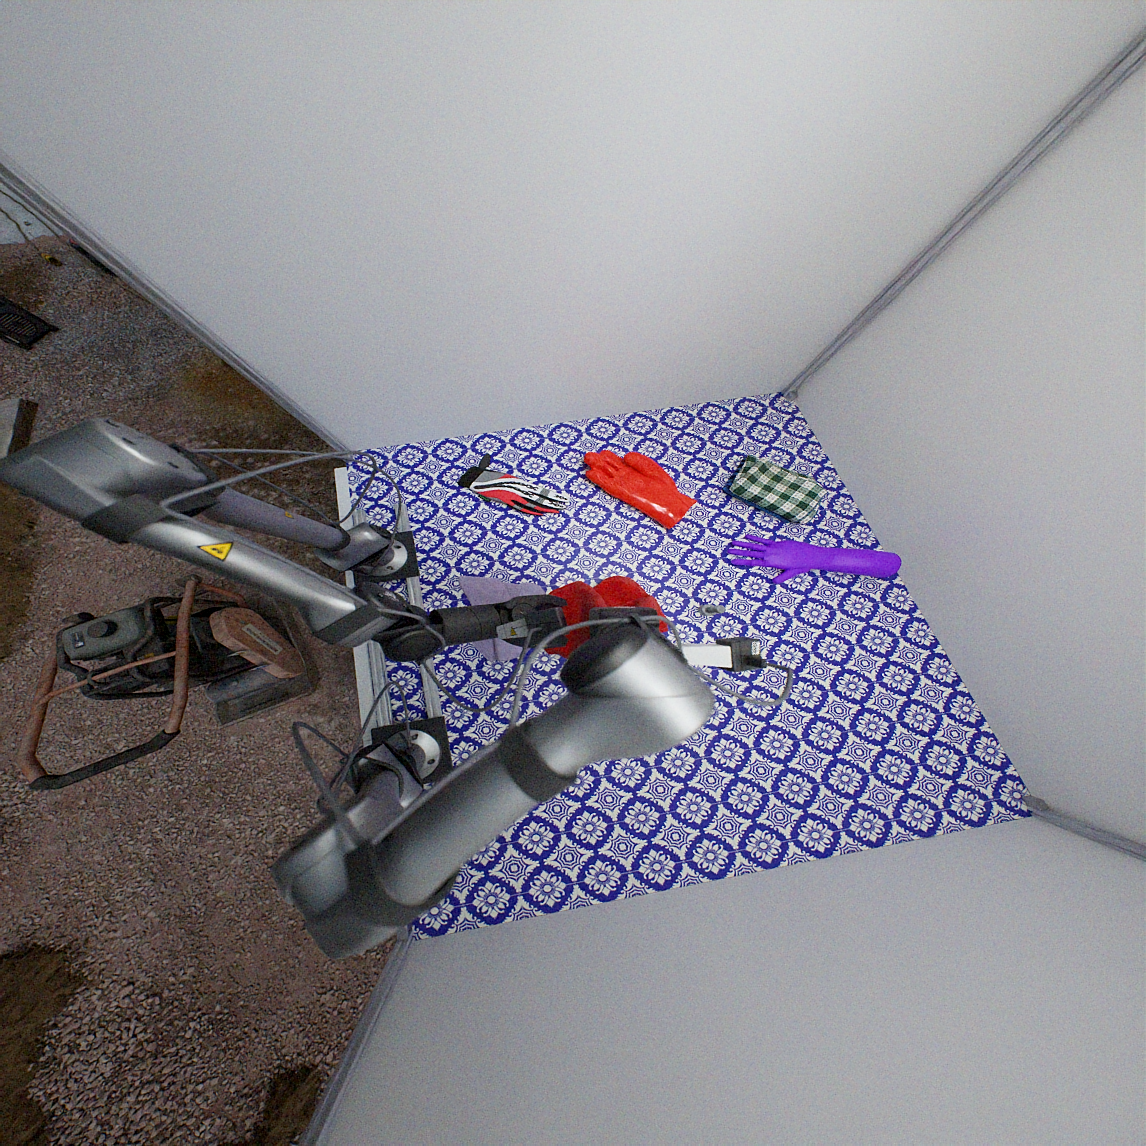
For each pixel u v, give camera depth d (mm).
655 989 408
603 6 264
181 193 328
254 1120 963
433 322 503
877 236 483
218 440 1621
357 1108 345
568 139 335
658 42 286
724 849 562
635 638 184
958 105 357
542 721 182
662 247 450
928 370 563
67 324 1845
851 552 655
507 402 708
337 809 179
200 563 239
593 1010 397
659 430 803
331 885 177
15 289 1918
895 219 464
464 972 466
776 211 429
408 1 249
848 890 494
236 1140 949
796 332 644
